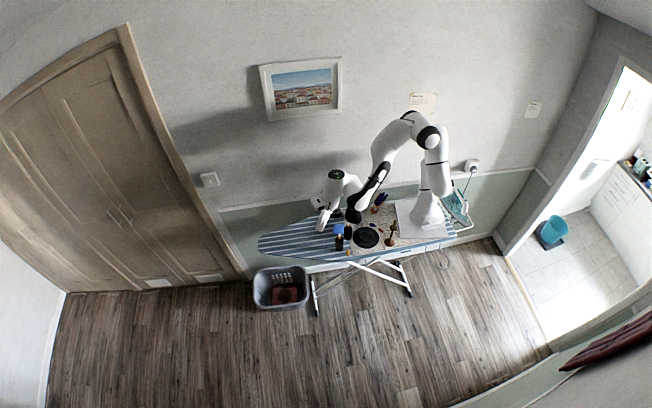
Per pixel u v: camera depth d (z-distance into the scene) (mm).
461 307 1921
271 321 1923
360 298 2044
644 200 1585
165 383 1509
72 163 984
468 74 1066
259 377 1615
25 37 438
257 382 1588
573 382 606
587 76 1004
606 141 1607
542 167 1622
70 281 1824
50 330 1537
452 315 1883
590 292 1790
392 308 1969
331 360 1708
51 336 1522
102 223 1356
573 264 2047
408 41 925
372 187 1022
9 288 1147
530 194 1803
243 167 1284
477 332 1756
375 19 842
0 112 573
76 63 653
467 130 1336
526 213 1877
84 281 1841
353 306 1999
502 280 2046
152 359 1630
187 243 1684
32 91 648
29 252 1388
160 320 1877
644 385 210
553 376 881
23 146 789
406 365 1648
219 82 932
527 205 1855
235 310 1982
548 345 1556
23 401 808
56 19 475
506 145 1471
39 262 1517
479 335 1736
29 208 1082
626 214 1877
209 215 1478
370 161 1406
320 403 1491
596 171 1826
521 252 2228
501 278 2061
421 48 953
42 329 1436
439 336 1776
